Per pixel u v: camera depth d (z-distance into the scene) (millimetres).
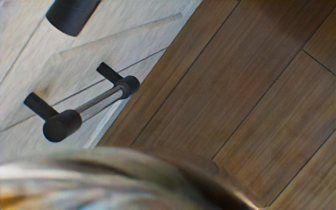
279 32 1104
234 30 1120
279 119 1131
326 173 1130
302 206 1150
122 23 672
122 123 1196
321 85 1104
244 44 1121
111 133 1204
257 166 1155
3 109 483
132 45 762
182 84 1158
